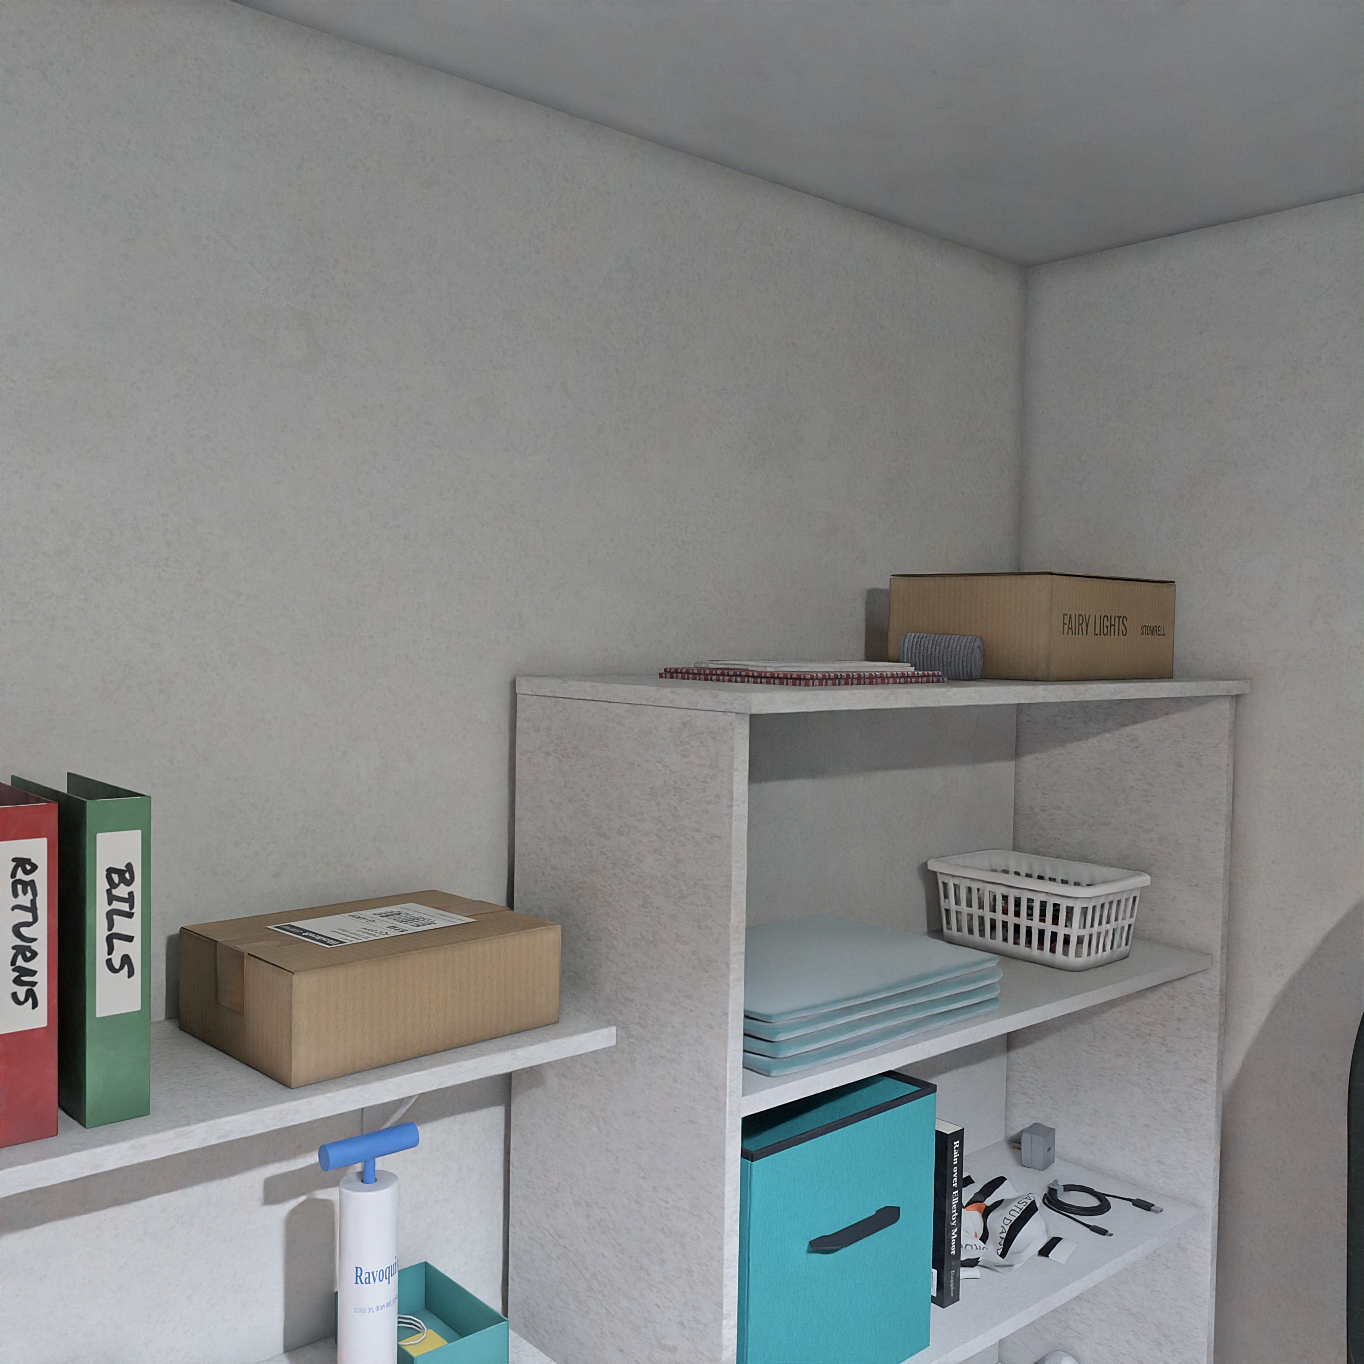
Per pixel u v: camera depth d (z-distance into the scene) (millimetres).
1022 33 1206
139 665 1143
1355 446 1628
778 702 1136
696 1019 1170
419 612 1322
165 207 1142
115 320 1119
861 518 1754
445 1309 1309
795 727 1646
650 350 1505
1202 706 1740
